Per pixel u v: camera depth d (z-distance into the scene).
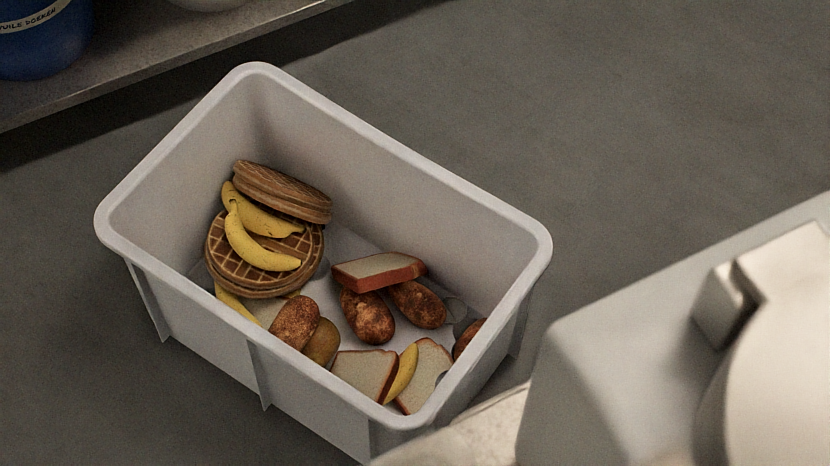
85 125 2.177
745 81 2.302
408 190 1.854
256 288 1.895
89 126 2.177
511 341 1.946
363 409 1.593
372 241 2.072
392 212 1.945
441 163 2.176
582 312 0.751
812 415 0.634
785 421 0.632
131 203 1.761
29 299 2.005
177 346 1.977
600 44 2.327
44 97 1.995
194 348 1.957
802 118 2.266
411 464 0.955
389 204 1.929
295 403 1.851
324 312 2.017
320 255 1.982
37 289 2.014
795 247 0.685
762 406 0.636
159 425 1.910
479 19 2.342
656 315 0.741
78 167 2.134
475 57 2.297
